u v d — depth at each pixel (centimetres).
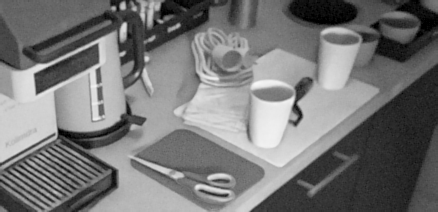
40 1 93.9
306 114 138.1
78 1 96.8
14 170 121.0
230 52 143.9
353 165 156.6
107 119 129.4
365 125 150.3
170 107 141.3
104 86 125.6
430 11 163.3
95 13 98.5
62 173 122.8
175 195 120.6
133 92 145.7
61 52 92.1
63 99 126.5
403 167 186.3
